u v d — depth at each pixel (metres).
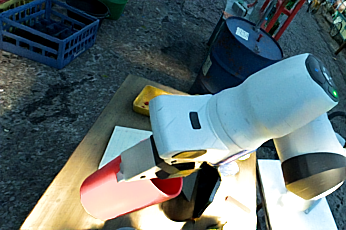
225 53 1.785
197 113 0.238
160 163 0.259
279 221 0.908
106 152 0.604
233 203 0.734
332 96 0.250
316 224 1.020
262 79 0.241
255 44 1.892
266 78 0.240
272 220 0.891
